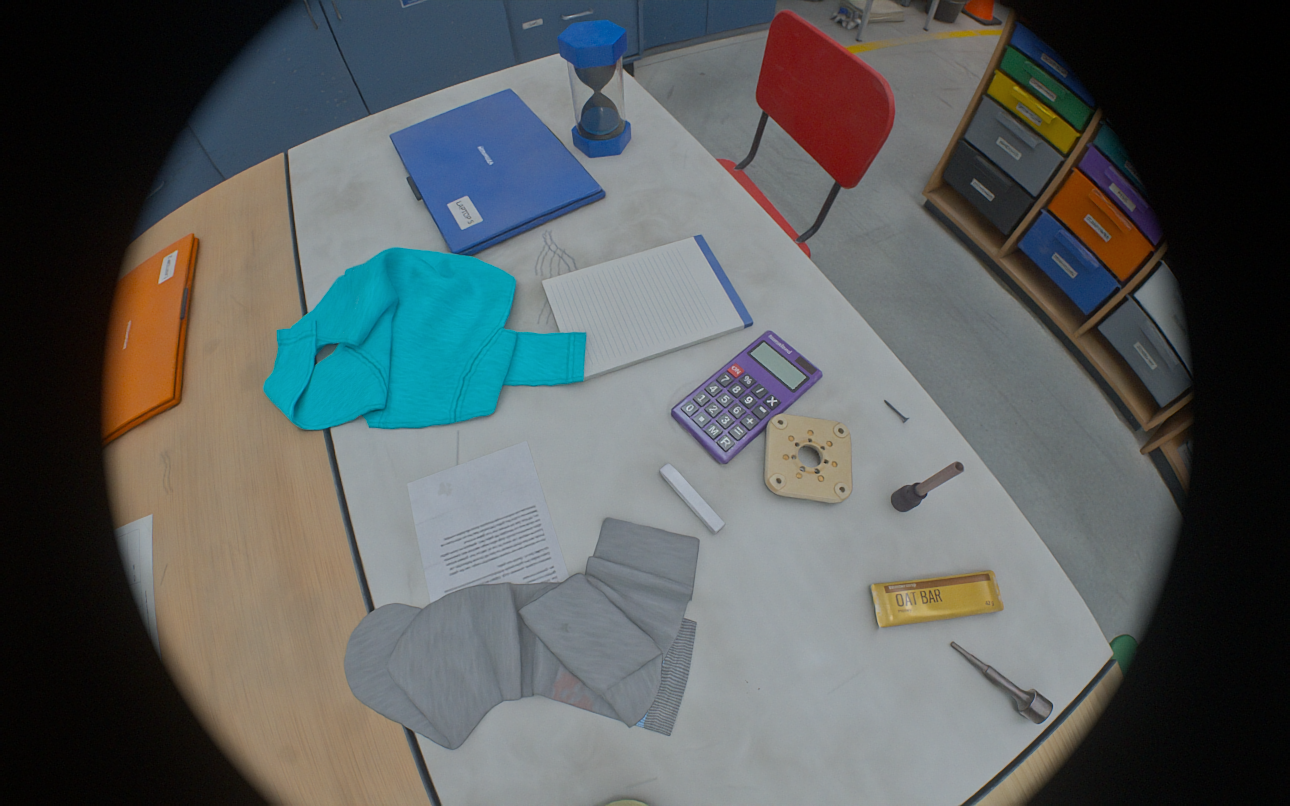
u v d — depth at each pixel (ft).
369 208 2.111
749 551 1.410
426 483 1.516
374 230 2.042
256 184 2.256
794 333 1.754
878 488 1.488
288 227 2.082
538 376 1.670
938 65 7.092
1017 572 1.355
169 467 1.545
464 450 1.566
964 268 5.016
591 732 1.203
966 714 1.188
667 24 6.645
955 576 1.320
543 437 1.583
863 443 1.557
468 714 1.201
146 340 1.731
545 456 1.553
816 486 1.442
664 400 1.638
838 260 5.057
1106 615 3.370
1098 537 3.671
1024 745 1.133
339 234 2.041
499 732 1.202
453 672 1.249
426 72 5.228
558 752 1.181
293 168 2.294
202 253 2.042
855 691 1.233
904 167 5.787
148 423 1.629
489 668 1.266
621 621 1.261
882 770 1.139
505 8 5.087
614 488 1.502
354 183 2.202
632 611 1.290
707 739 1.192
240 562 1.397
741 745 1.183
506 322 1.795
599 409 1.626
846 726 1.194
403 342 1.716
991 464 4.003
